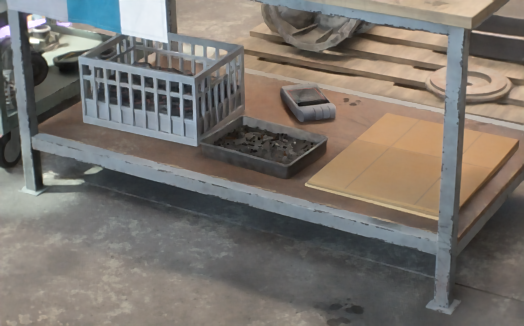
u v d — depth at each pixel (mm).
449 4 2902
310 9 3076
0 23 3714
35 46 4125
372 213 3282
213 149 3561
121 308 3227
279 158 3537
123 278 3361
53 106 4018
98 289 3312
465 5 2895
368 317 3178
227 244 3523
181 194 3803
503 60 4389
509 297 3259
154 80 3626
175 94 3615
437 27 2919
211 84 3671
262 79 4134
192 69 3908
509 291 3285
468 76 4223
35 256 3472
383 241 3531
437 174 3432
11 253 3488
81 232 3594
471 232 3255
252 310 3213
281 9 4481
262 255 3466
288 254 3470
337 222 3281
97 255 3474
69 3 3403
